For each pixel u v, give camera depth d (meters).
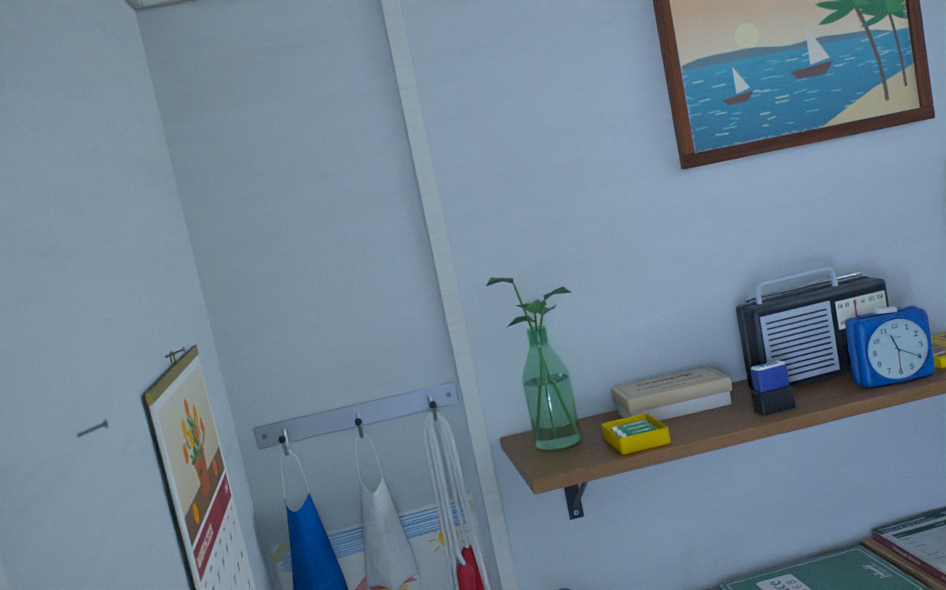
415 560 1.338
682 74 1.321
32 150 0.656
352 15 1.256
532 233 1.322
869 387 1.223
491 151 1.302
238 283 1.269
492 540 1.346
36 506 0.523
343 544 1.325
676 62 1.312
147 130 1.118
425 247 1.302
